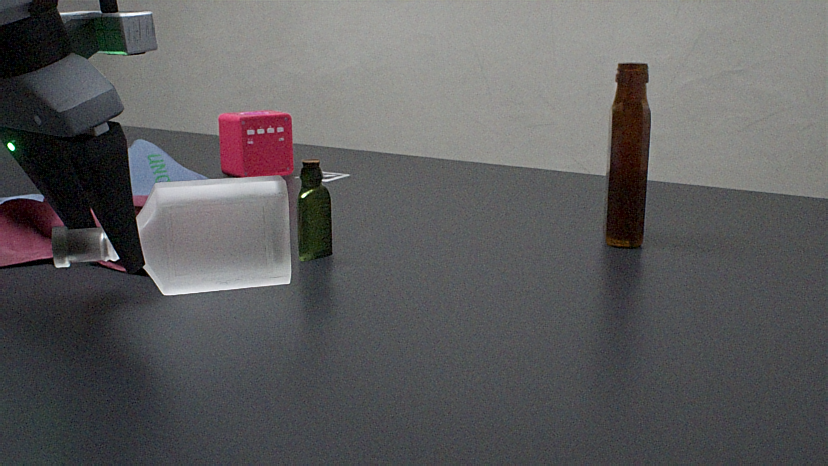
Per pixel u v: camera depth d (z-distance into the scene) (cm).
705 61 120.2
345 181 102.6
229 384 44.6
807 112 113.9
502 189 97.4
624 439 38.5
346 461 36.6
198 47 179.7
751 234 76.2
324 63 160.7
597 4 127.6
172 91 187.5
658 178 127.7
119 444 38.2
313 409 41.6
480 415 40.9
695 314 55.2
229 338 51.1
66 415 41.0
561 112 134.6
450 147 148.2
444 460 36.7
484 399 42.7
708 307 56.5
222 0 172.8
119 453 37.4
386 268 65.8
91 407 41.9
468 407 41.8
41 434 39.1
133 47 52.0
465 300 58.1
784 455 37.1
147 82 191.8
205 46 178.5
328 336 51.4
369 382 44.8
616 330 52.3
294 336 51.4
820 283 61.7
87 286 61.4
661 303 57.4
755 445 38.0
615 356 48.2
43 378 45.4
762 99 116.9
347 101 159.4
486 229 78.3
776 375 45.5
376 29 152.1
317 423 40.2
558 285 61.4
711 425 39.9
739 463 36.4
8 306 57.1
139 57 191.6
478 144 144.7
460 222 81.1
